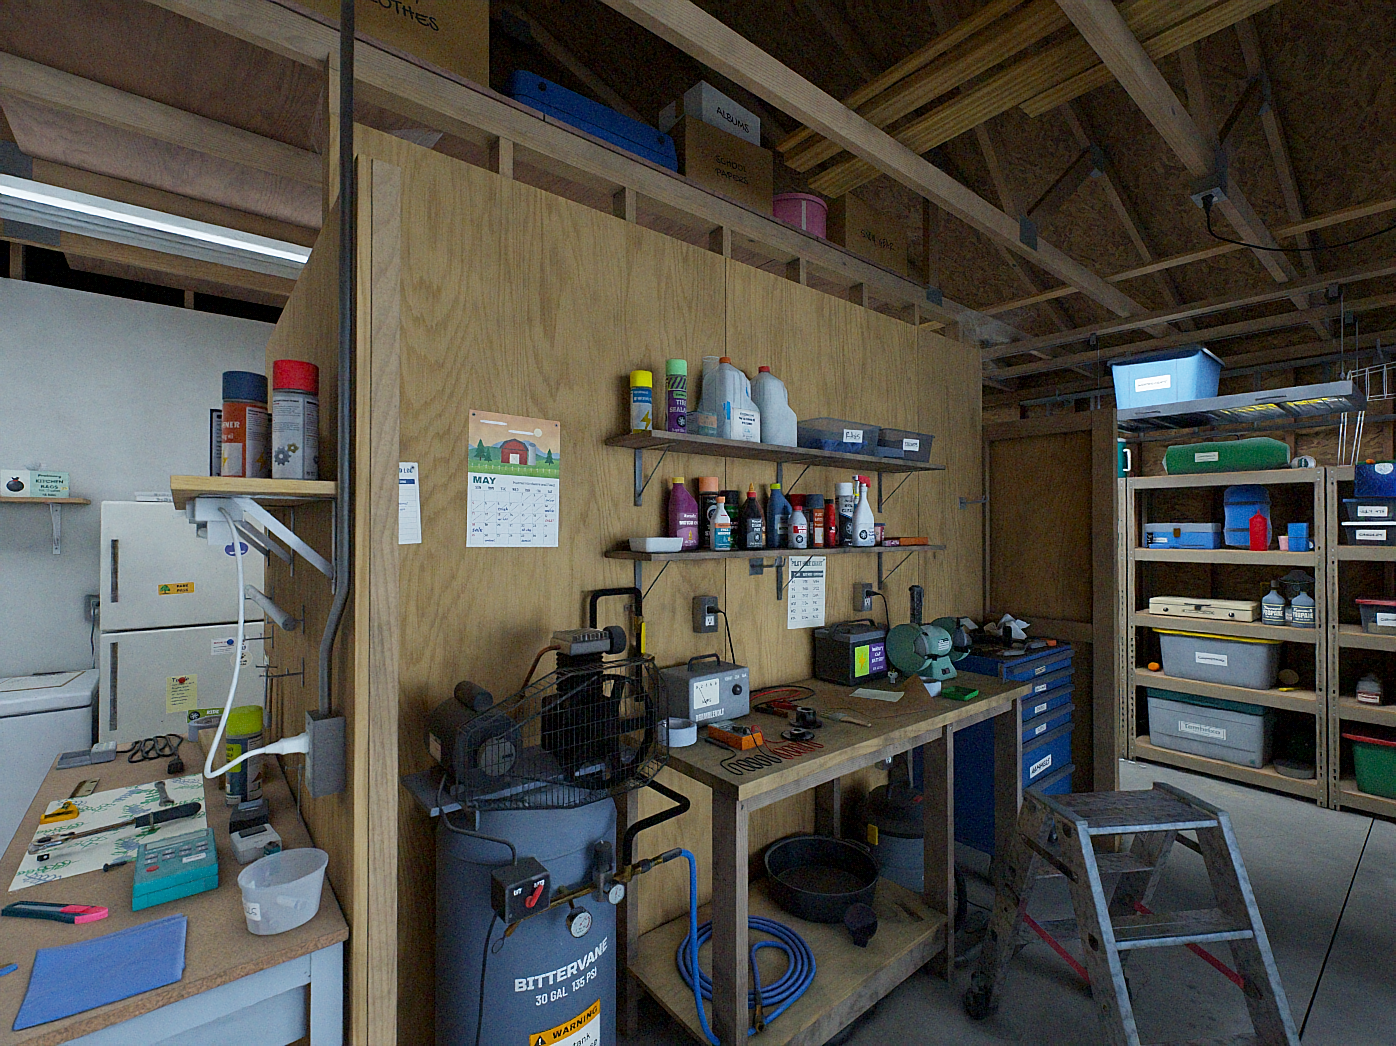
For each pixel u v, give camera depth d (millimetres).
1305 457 3687
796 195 2679
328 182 1471
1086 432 3054
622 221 1970
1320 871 2759
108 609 2493
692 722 1783
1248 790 3612
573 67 3294
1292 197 2970
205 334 3257
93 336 2992
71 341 2945
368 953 948
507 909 1168
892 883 2274
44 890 1033
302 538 1346
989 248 3878
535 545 1779
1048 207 2666
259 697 2801
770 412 2152
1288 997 2017
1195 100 1960
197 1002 839
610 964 1429
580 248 1876
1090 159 2966
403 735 1557
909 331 2974
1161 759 3951
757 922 2030
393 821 970
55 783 1466
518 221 1754
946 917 2076
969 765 2704
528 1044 1278
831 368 2609
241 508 1055
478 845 1292
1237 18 1491
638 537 2000
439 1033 1344
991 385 4924
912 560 2977
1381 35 2361
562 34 3199
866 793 2740
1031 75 1679
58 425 2916
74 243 2547
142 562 2557
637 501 1989
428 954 1591
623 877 1356
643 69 3277
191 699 2652
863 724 1893
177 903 998
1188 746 3892
